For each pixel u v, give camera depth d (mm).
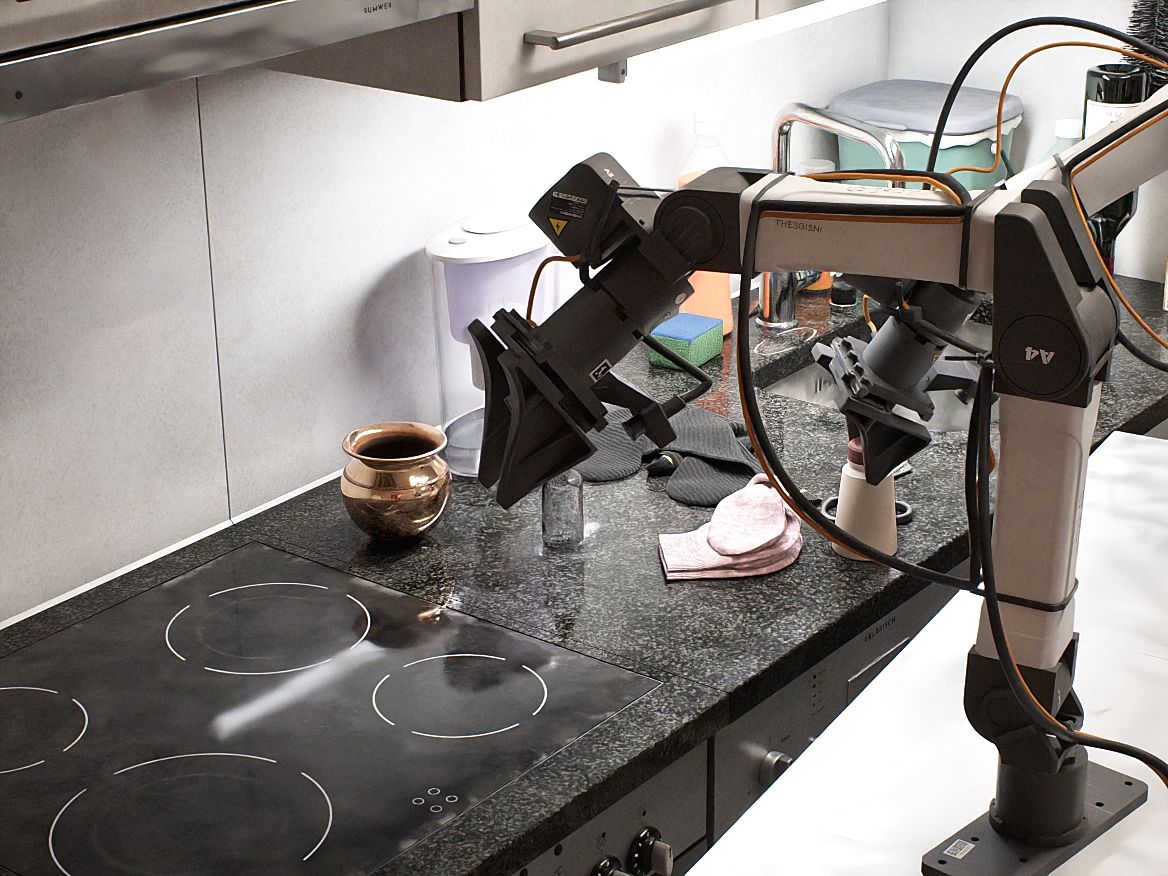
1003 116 2816
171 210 2049
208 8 1580
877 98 2894
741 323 1474
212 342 2128
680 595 2039
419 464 2113
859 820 1624
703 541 2110
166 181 2037
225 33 1596
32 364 1958
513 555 2124
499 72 1849
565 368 1549
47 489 2004
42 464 1993
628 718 1827
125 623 1999
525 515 2212
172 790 1729
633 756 1769
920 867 1566
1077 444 1467
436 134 2321
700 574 2070
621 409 2435
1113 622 1916
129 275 2026
